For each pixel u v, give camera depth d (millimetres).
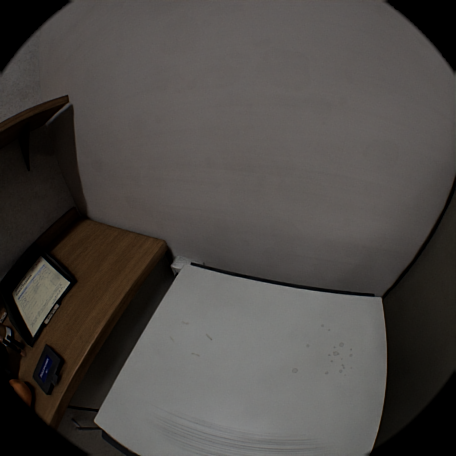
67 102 286
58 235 537
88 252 459
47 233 482
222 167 320
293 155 265
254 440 109
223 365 210
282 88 206
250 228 387
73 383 165
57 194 530
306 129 233
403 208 233
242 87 222
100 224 575
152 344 235
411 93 120
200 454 90
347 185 259
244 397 168
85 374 220
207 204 385
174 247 528
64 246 483
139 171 389
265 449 94
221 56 196
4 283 256
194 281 338
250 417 141
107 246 479
